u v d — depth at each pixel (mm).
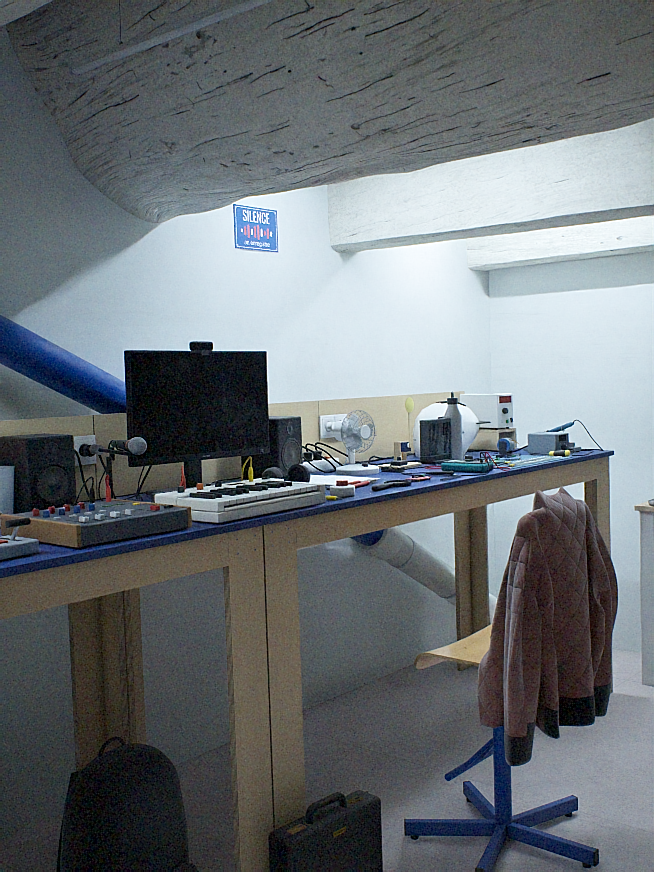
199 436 2898
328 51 2291
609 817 2891
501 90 2156
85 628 2803
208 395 2922
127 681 2826
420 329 4463
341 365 4036
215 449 2947
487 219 3488
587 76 2037
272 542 2438
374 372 4207
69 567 1984
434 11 2090
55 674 3010
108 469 2536
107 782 2144
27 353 2749
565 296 4643
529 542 2438
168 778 2259
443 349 4609
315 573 3934
